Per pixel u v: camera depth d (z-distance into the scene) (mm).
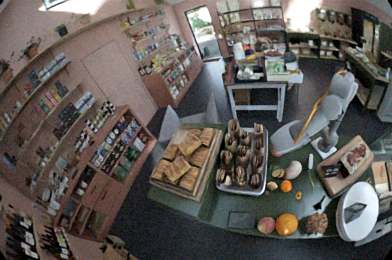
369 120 1043
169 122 1683
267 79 1502
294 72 1730
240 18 3252
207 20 9803
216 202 671
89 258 744
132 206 1754
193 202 572
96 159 1641
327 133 510
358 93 1259
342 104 226
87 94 1662
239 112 2383
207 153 665
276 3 2215
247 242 1026
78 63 1544
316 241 681
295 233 398
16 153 674
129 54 2476
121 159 1970
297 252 712
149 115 3187
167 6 3282
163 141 1463
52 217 825
